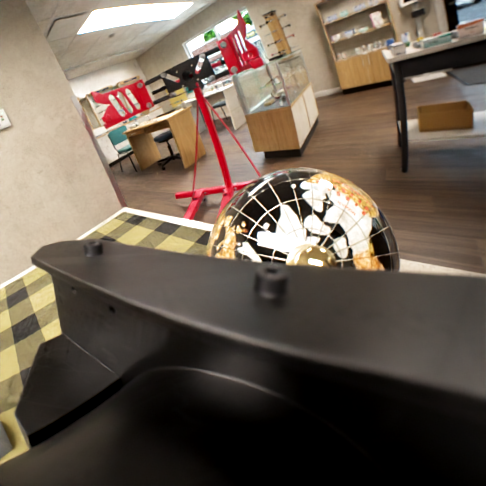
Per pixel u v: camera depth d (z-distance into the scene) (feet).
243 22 2.274
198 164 9.188
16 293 1.773
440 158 1.606
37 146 5.145
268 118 5.522
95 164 5.644
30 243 5.147
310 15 6.616
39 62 5.086
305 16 6.861
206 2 10.589
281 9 7.724
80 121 5.480
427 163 1.786
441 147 1.683
